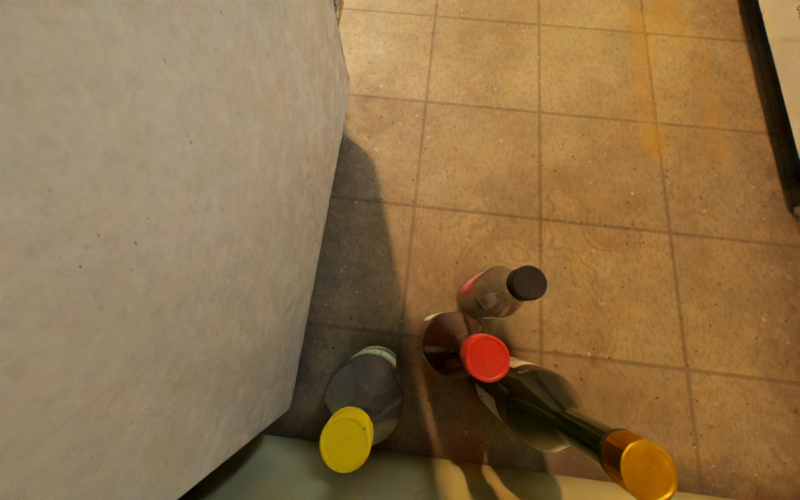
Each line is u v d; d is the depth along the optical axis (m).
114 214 0.122
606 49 0.617
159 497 0.164
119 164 0.122
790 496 0.414
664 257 0.503
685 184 0.537
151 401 0.151
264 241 0.251
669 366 0.459
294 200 0.306
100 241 0.117
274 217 0.265
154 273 0.145
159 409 0.157
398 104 0.586
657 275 0.495
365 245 0.512
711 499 0.405
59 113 0.100
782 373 0.455
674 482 0.166
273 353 0.296
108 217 0.120
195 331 0.178
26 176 0.093
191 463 0.188
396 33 0.632
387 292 0.491
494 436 0.436
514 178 0.543
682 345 0.466
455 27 0.635
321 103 0.354
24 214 0.093
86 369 0.118
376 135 0.568
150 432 0.153
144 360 0.144
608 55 0.613
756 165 0.546
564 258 0.504
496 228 0.518
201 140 0.166
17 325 0.095
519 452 0.431
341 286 0.495
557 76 0.600
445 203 0.531
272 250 0.268
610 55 0.613
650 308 0.481
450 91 0.593
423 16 0.644
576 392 0.450
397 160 0.554
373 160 0.555
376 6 0.652
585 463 0.426
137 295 0.137
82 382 0.117
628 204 0.528
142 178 0.133
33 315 0.099
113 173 0.120
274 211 0.264
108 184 0.118
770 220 0.518
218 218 0.188
